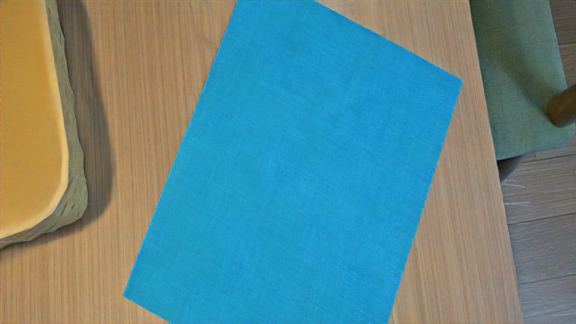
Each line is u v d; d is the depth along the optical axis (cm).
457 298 49.0
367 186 50.4
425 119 51.5
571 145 125.8
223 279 48.6
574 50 129.8
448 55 52.9
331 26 52.9
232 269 48.8
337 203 50.0
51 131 50.4
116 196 49.8
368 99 51.6
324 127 51.2
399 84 52.1
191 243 49.1
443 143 51.2
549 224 122.5
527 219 122.6
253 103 51.4
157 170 50.3
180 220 49.4
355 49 52.6
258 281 48.7
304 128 51.1
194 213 49.6
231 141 50.7
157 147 50.7
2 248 48.8
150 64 52.0
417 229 49.9
